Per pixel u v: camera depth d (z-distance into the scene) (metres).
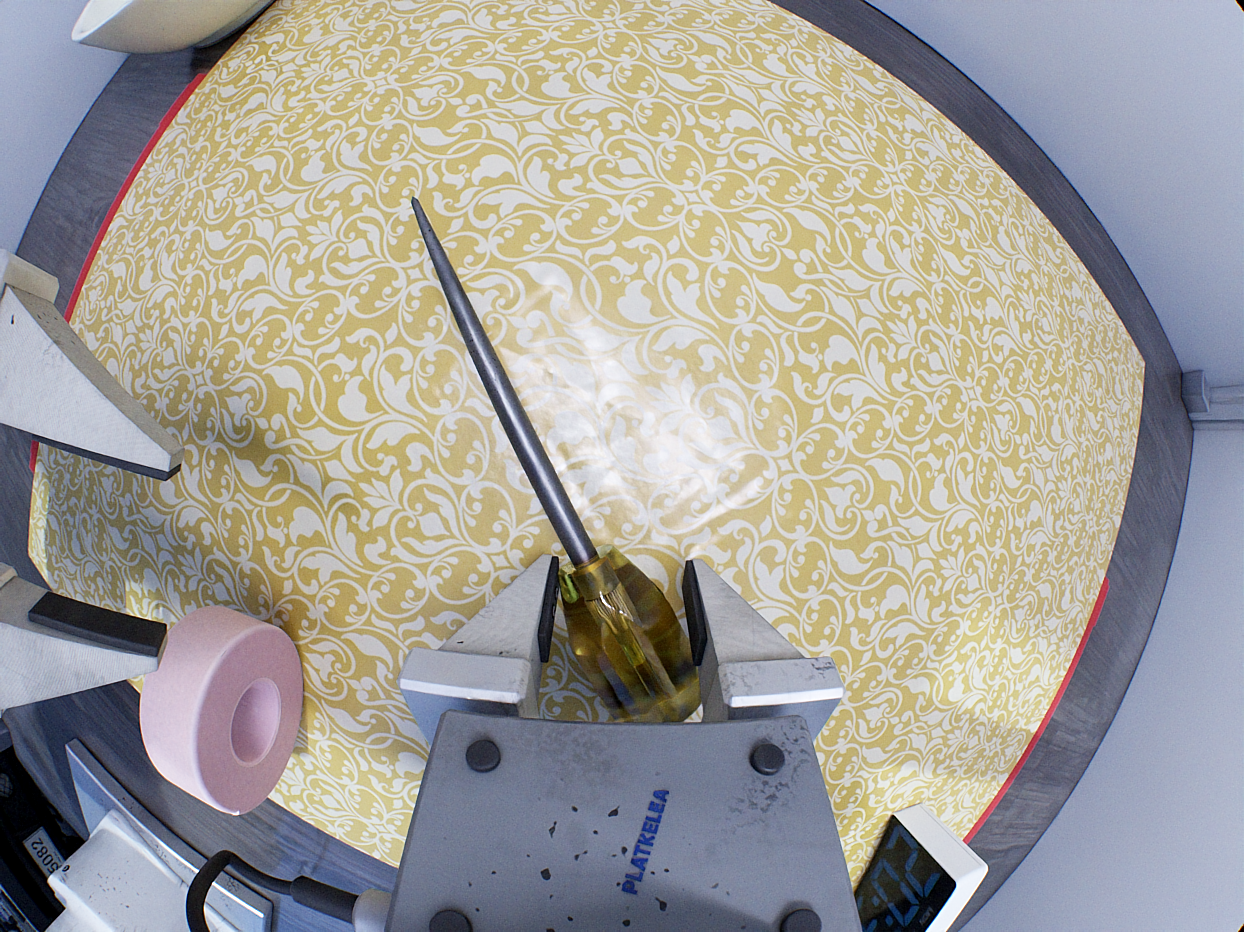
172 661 0.082
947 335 0.159
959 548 0.163
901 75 0.156
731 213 0.148
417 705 0.086
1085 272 0.171
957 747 0.170
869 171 0.153
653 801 0.062
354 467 0.140
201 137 0.123
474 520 0.144
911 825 0.154
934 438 0.160
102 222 0.117
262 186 0.130
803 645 0.157
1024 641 0.172
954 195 0.158
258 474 0.136
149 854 0.110
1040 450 0.168
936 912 0.109
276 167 0.130
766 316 0.151
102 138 0.110
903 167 0.155
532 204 0.142
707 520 0.151
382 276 0.138
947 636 0.165
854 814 0.165
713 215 0.148
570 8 0.138
